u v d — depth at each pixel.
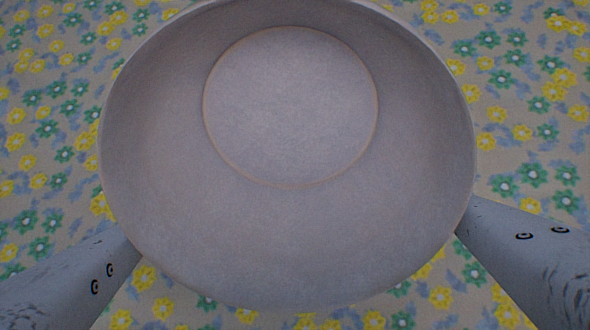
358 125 0.159
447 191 0.129
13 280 0.102
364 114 0.157
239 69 0.149
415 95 0.134
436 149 0.134
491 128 0.301
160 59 0.121
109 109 0.109
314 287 0.149
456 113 0.114
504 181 0.284
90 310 0.105
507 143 0.295
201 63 0.140
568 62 0.318
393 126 0.150
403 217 0.146
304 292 0.149
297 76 0.150
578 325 0.076
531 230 0.104
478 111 0.308
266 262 0.157
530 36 0.332
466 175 0.119
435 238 0.131
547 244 0.095
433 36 0.342
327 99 0.154
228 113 0.157
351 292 0.144
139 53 0.101
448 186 0.129
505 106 0.308
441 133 0.129
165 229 0.142
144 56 0.106
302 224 0.166
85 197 0.312
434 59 0.102
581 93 0.306
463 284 0.258
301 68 0.149
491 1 0.351
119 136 0.121
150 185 0.140
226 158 0.167
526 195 0.278
